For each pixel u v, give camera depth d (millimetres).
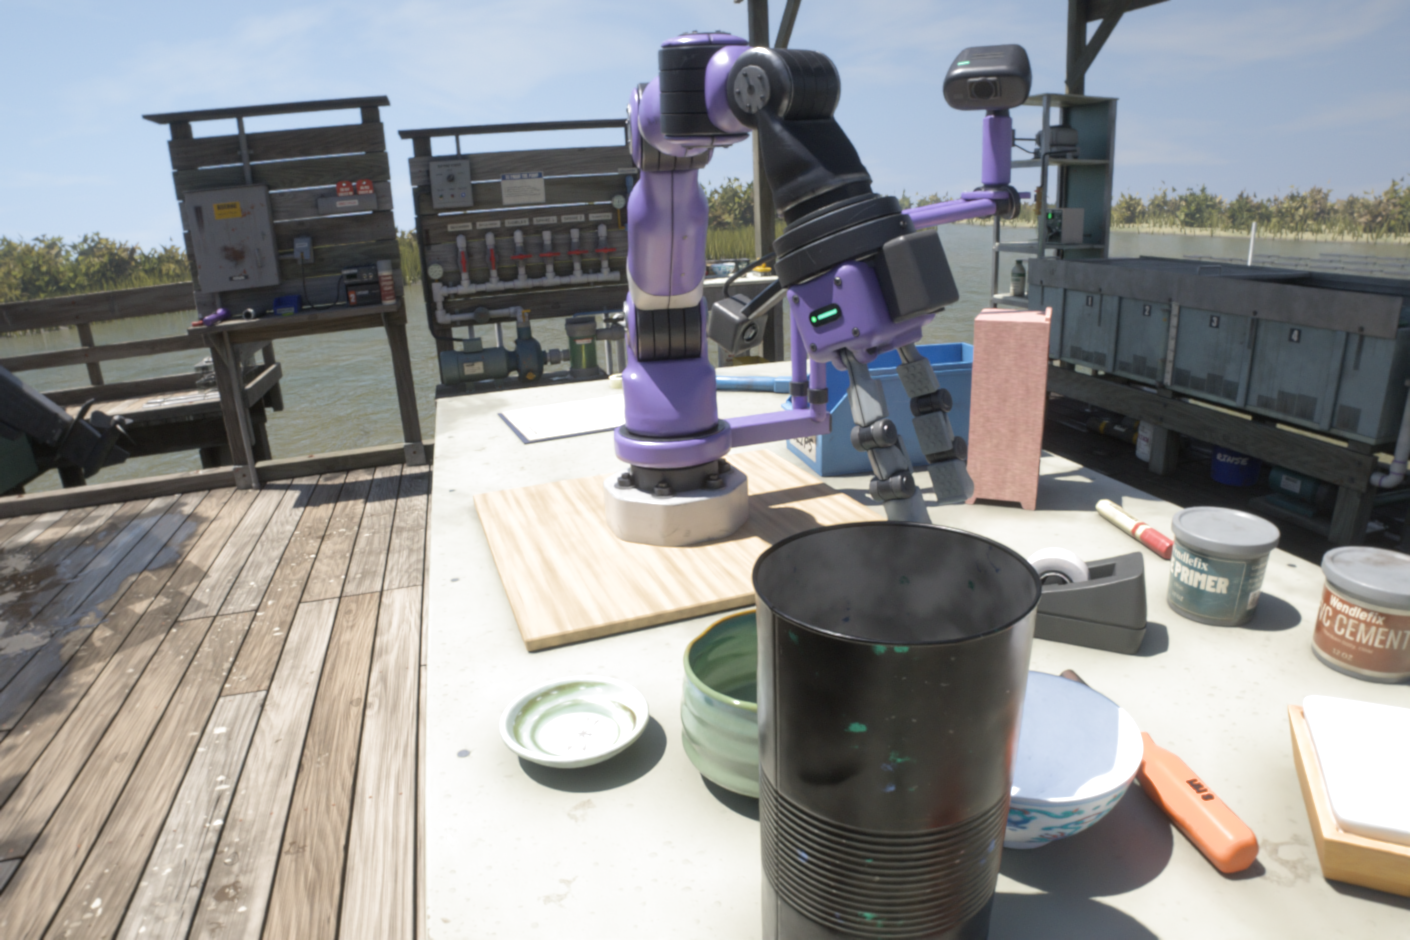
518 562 785
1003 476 887
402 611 2640
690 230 664
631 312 770
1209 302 3134
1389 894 363
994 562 312
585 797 480
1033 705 474
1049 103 3993
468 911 397
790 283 389
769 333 4526
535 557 795
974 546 319
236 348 5815
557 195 3980
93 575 3010
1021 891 392
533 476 1082
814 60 370
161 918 1414
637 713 532
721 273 4099
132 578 2969
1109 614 591
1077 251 4614
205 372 6428
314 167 3642
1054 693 467
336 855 1587
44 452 5641
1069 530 828
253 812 1708
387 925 1415
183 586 2883
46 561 3171
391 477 4056
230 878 1518
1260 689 538
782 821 296
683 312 769
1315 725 418
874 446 383
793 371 927
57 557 3210
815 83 368
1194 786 414
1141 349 3553
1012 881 398
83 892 1471
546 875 420
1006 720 268
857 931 288
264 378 6513
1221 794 443
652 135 513
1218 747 483
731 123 392
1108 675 571
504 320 4100
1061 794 438
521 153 3866
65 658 2379
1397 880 354
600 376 4011
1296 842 402
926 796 263
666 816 462
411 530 3339
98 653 2407
